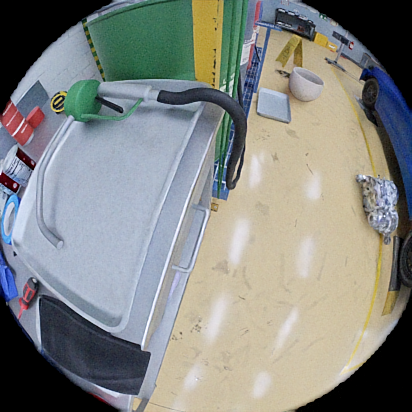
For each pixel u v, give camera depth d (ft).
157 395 2.108
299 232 3.513
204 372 2.469
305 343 2.615
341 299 2.918
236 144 1.209
